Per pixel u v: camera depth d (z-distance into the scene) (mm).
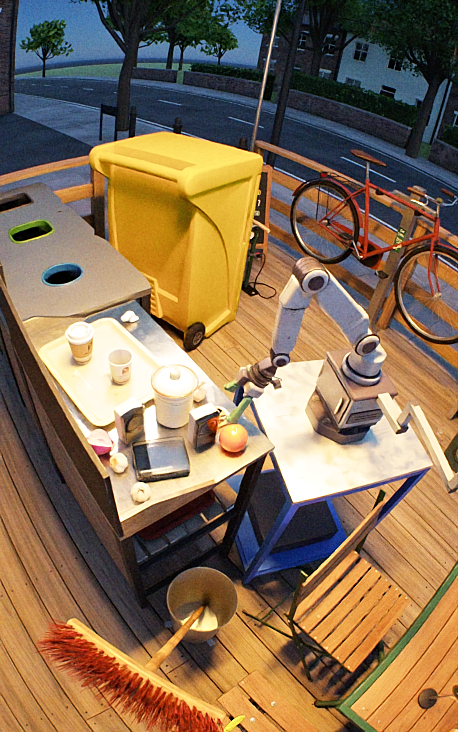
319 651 1262
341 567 1412
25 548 1688
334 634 1223
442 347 2937
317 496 1123
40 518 1814
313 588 1140
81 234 1867
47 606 1519
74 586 1617
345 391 1152
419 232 2651
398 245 2472
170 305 2594
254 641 1569
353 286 3424
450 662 915
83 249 1762
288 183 3464
